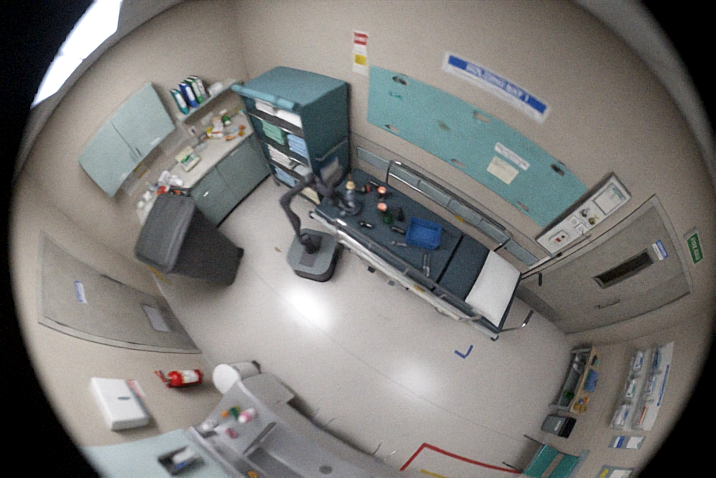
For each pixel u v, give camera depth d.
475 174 1.535
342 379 1.976
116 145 0.978
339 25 1.143
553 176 1.092
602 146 0.717
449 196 1.947
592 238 1.141
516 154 1.188
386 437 1.695
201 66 1.512
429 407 1.856
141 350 1.024
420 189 2.090
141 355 0.982
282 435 1.190
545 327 2.224
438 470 1.465
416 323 2.266
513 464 1.364
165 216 1.335
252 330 2.122
